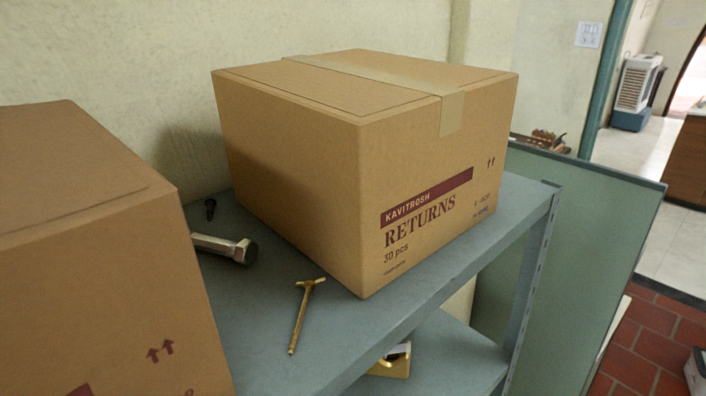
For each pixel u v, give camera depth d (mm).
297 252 464
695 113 3328
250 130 452
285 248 471
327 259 417
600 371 2139
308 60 522
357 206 341
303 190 406
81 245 186
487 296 1424
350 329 362
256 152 460
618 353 2238
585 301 1147
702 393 1997
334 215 376
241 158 500
